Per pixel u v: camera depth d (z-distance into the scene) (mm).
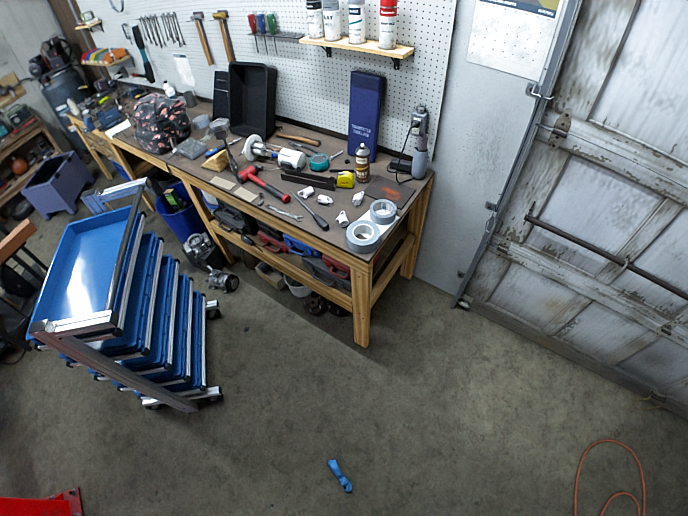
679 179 789
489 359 1849
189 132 1875
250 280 2292
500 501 1353
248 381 1838
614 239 1115
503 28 873
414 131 1317
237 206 1531
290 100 1661
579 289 1390
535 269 1488
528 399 1673
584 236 1203
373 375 1839
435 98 1198
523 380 1747
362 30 1078
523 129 1093
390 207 1314
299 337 2009
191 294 1688
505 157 1225
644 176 871
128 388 1340
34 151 3058
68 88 2715
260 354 1944
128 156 2419
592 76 784
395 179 1467
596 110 855
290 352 1948
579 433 1509
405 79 1209
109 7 1868
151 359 1256
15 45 2310
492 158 1266
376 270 1697
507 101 1055
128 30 1967
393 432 1631
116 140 2020
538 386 1713
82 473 1439
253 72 1626
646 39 617
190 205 2405
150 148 1713
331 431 1650
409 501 1402
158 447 1579
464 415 1658
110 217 1241
